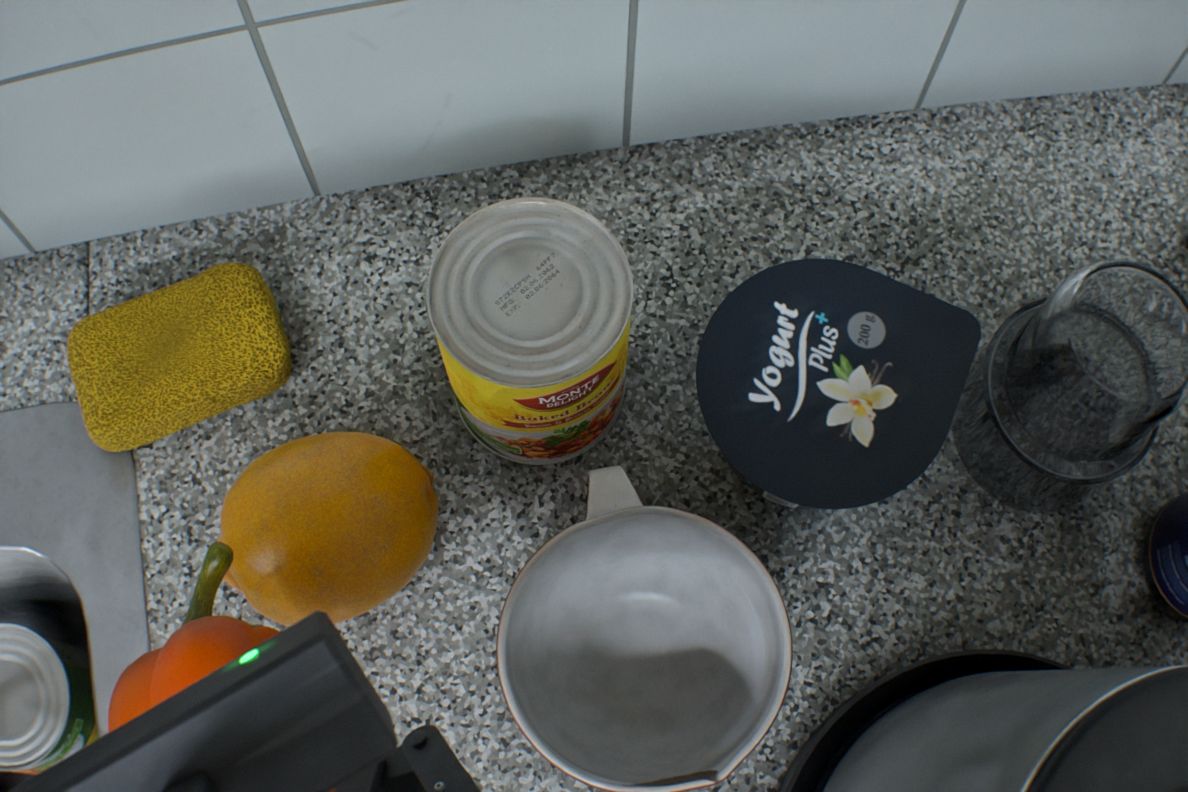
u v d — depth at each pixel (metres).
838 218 0.577
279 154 0.536
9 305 0.557
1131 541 0.525
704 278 0.566
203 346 0.518
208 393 0.514
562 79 0.524
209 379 0.513
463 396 0.487
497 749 0.492
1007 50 0.558
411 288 0.562
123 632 0.503
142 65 0.452
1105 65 0.584
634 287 0.563
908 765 0.381
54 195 0.524
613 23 0.492
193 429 0.537
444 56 0.492
